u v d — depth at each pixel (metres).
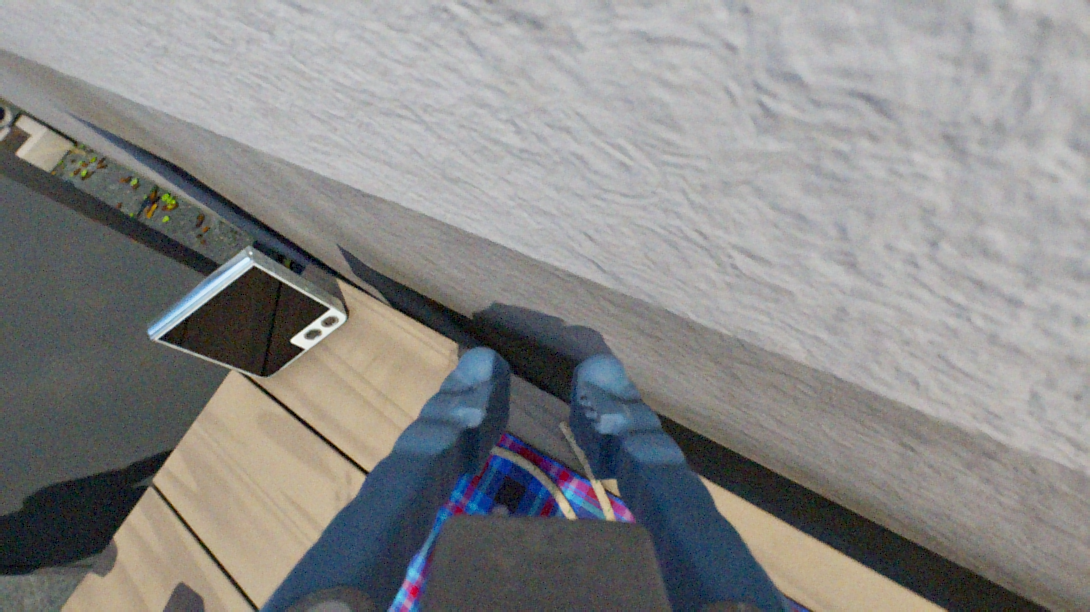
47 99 0.915
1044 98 0.054
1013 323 0.089
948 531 0.252
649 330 0.212
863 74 0.062
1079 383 0.094
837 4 0.057
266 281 0.383
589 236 0.155
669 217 0.119
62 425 0.547
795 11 0.060
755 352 0.169
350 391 0.417
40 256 0.488
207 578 0.392
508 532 0.079
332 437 0.405
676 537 0.131
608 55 0.082
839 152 0.075
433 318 0.768
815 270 0.106
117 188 2.386
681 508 0.140
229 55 0.180
